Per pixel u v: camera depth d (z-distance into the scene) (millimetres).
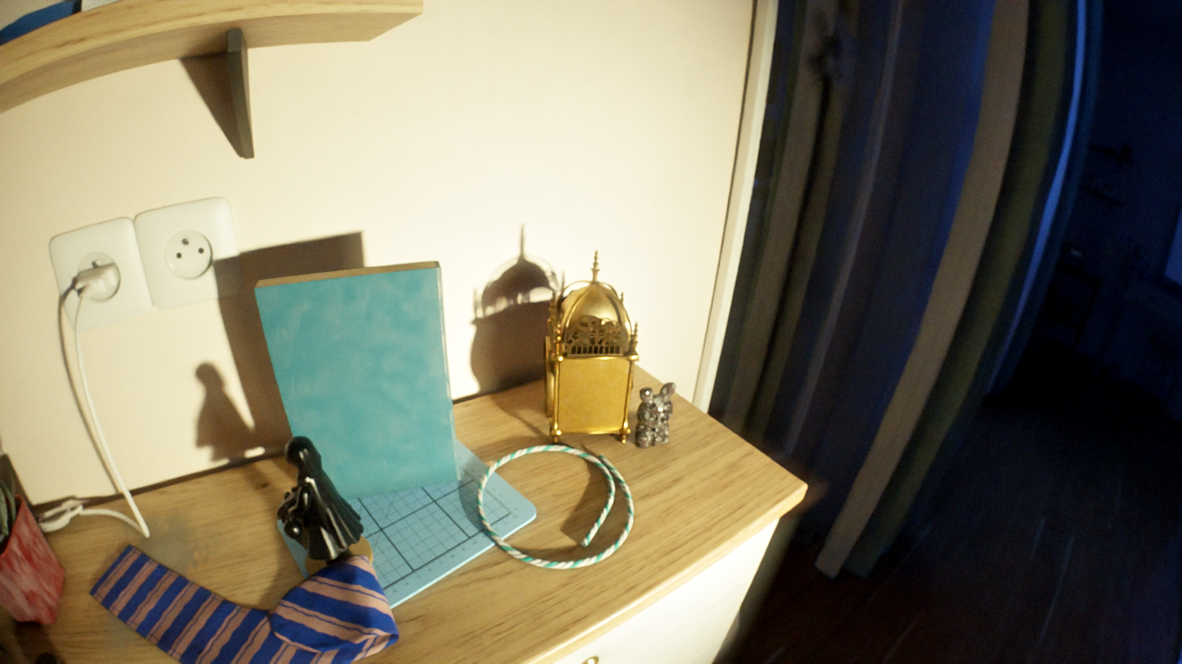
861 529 1059
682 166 575
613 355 427
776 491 420
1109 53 1960
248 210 326
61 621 188
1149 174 1992
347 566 289
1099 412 1999
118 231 259
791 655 1003
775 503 407
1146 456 1611
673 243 621
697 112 553
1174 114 1656
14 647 138
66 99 197
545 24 404
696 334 729
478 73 391
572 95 453
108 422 301
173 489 340
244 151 290
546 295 538
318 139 338
